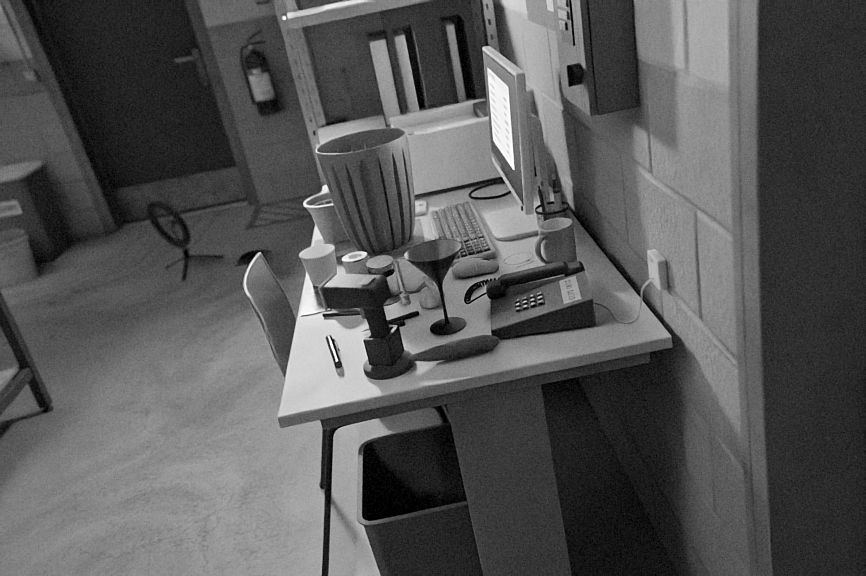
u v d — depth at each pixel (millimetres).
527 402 1488
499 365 1452
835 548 1221
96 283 4768
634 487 2184
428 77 5017
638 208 1565
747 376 1145
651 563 1956
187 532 2414
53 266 5248
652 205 1469
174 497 2593
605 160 1749
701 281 1289
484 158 2482
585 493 2227
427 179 2493
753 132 966
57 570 2380
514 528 1601
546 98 2288
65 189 5629
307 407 1445
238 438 2847
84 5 5336
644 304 1565
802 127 959
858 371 1101
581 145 1956
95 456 2929
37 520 2634
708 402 1385
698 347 1374
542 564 1643
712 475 1461
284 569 2181
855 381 1107
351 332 1702
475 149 2468
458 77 2970
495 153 2225
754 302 1064
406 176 2059
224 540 2344
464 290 1792
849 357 1091
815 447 1146
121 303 4371
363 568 2123
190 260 4848
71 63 5466
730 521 1411
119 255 5214
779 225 1006
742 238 1060
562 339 1497
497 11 2908
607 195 1794
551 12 1928
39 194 5311
